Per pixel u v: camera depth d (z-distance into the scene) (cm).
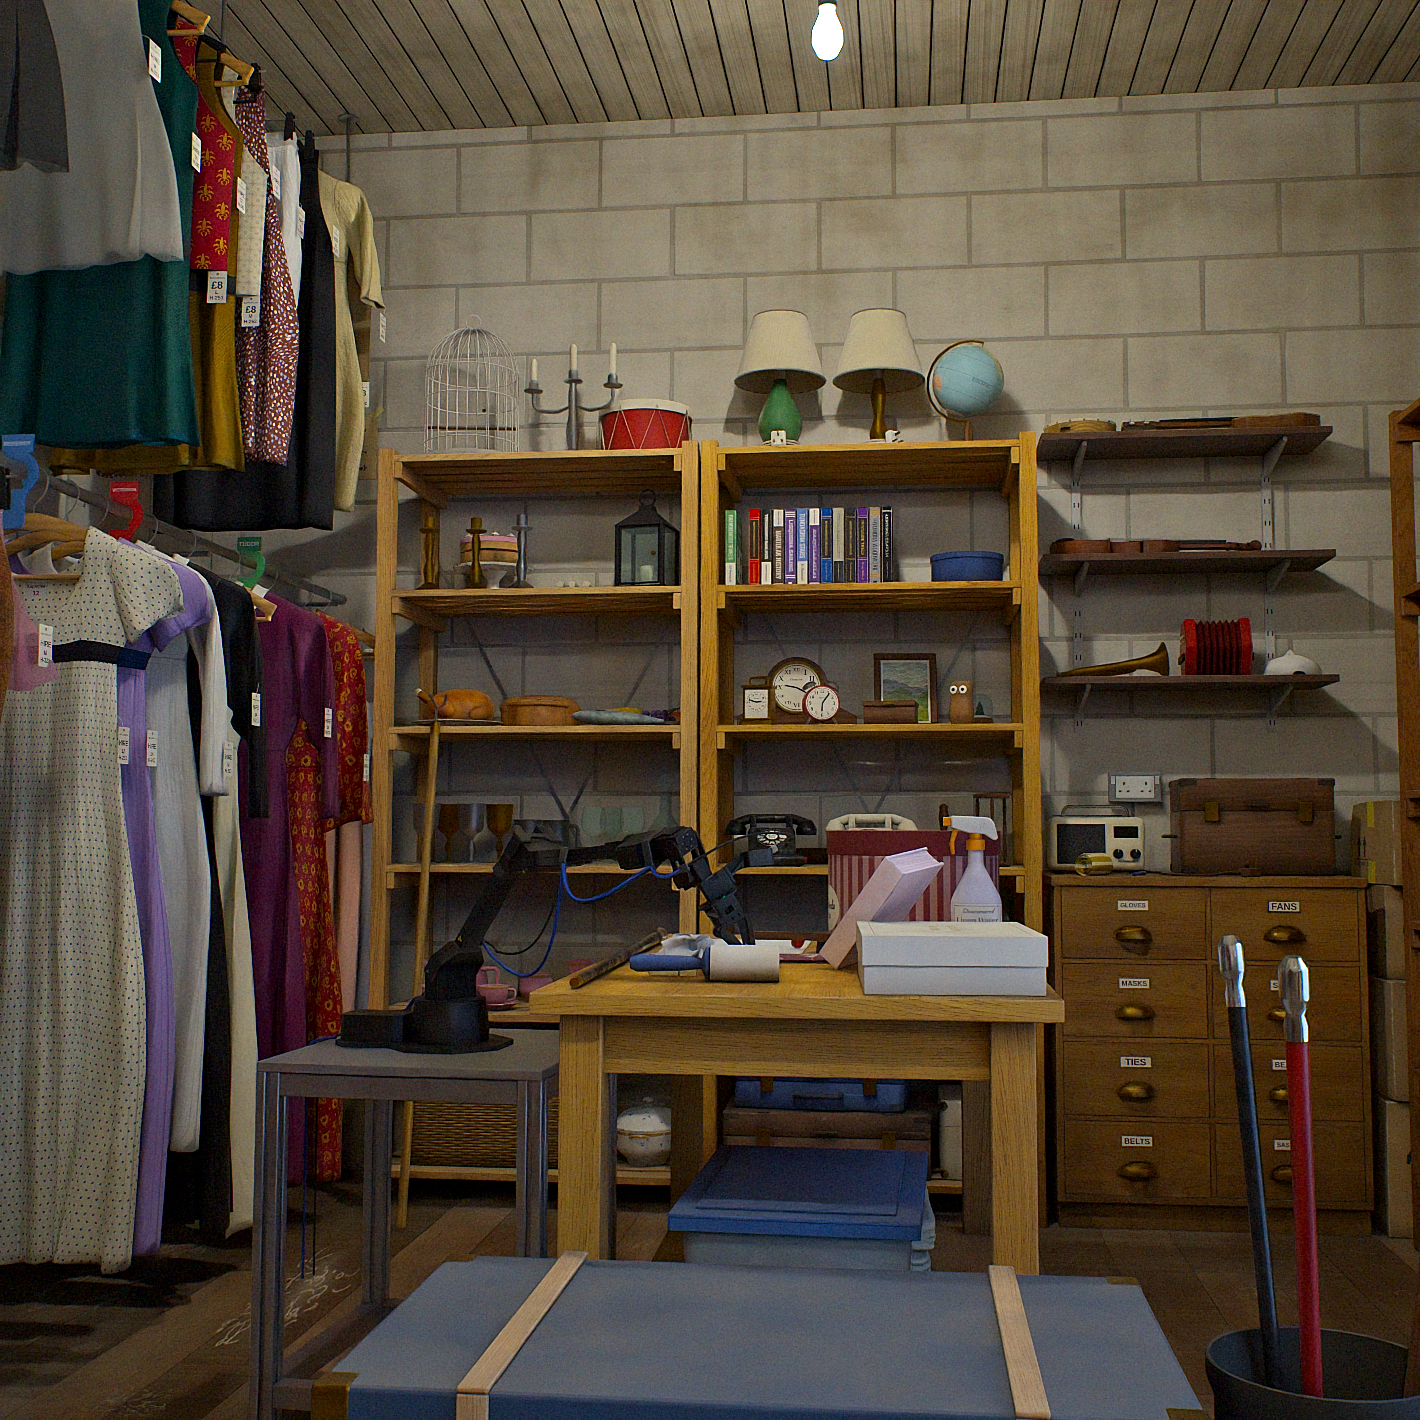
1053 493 463.5
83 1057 296.7
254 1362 251.2
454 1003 268.8
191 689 347.2
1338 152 461.5
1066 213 469.4
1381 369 455.4
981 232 471.8
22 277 330.9
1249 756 451.4
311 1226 405.1
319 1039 280.9
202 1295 345.2
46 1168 295.2
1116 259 466.7
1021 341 468.0
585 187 487.2
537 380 484.2
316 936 413.0
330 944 407.6
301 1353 265.7
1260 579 454.8
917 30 431.1
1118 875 419.1
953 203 473.5
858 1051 215.4
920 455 432.9
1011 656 456.8
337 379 422.7
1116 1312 178.2
